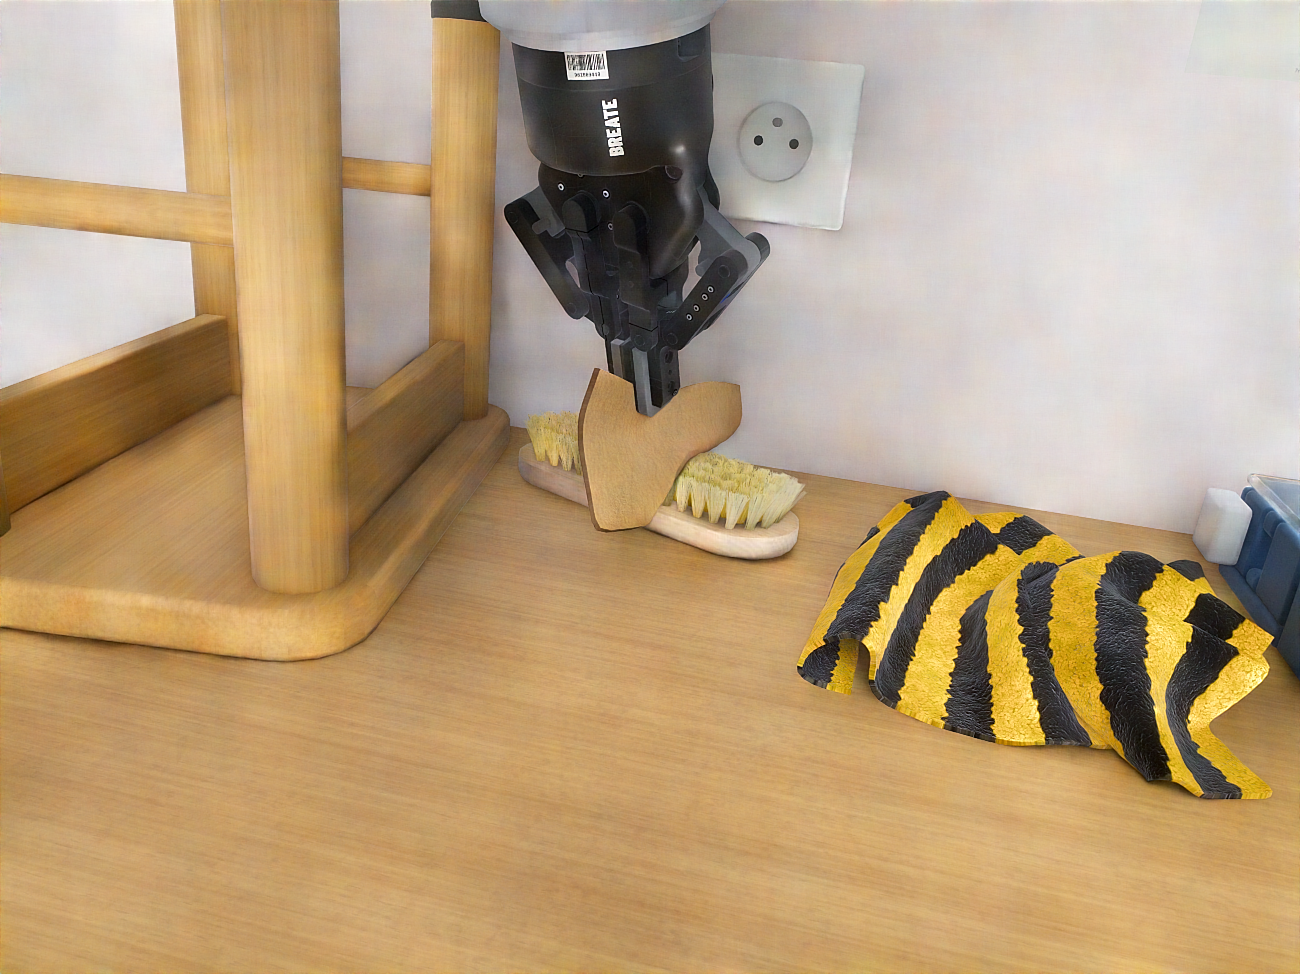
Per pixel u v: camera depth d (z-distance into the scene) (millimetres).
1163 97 494
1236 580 471
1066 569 400
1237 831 313
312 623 350
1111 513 565
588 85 359
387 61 574
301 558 355
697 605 423
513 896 261
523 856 275
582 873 271
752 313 574
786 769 322
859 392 575
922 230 539
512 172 579
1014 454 566
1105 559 405
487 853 275
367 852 271
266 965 234
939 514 423
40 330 687
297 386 333
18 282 678
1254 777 337
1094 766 339
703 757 324
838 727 347
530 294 600
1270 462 538
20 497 403
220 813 280
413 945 243
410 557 411
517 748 320
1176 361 532
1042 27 496
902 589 384
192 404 527
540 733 328
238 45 298
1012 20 498
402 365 634
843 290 558
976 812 310
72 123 631
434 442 508
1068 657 362
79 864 258
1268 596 434
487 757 314
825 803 308
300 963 235
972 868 287
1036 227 526
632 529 492
